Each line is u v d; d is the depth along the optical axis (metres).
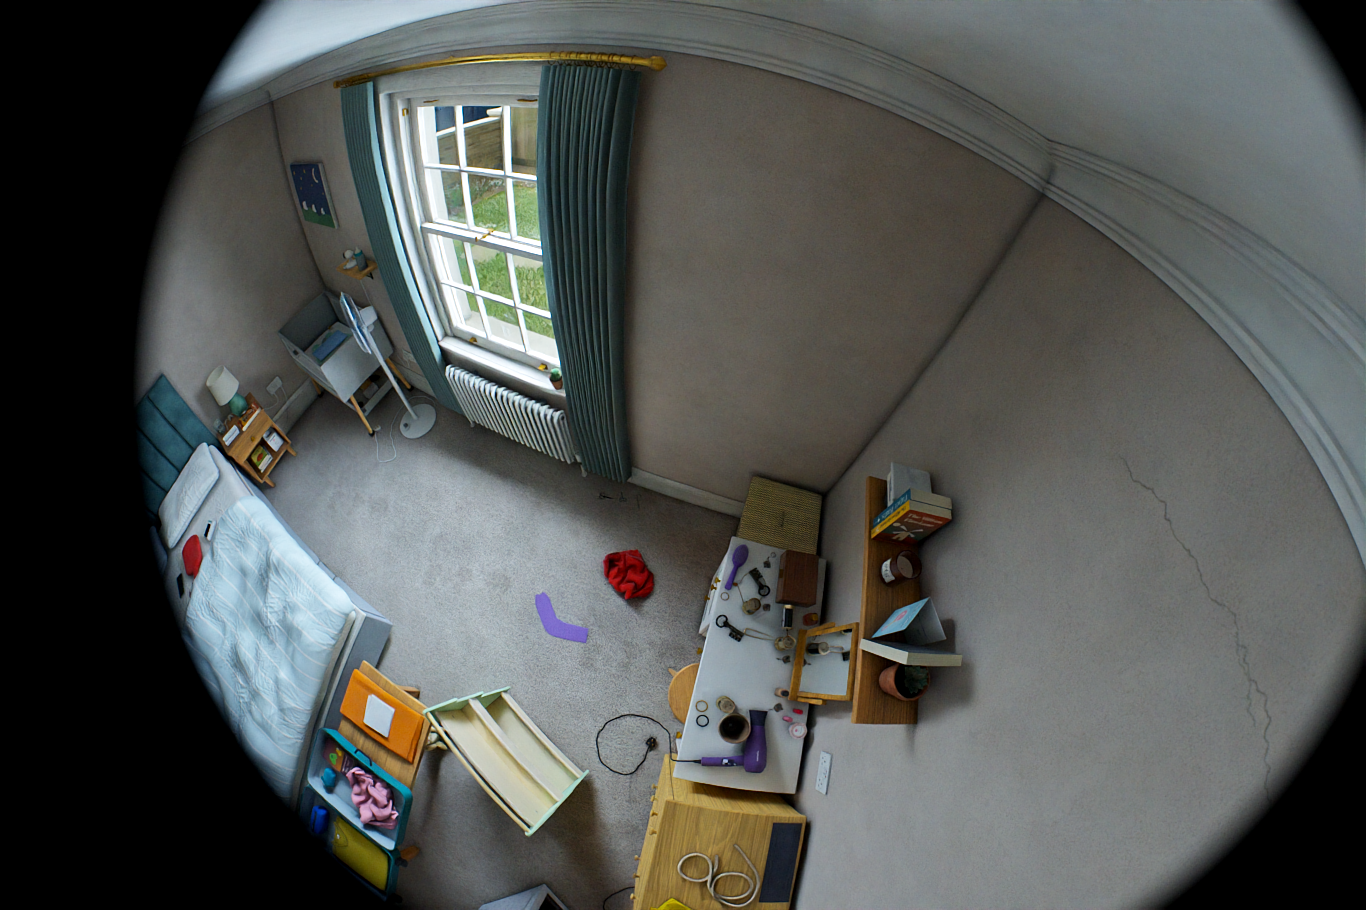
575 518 2.015
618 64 0.670
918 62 0.539
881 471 1.411
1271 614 0.126
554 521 1.952
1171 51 0.084
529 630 1.482
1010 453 0.734
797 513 1.867
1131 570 0.353
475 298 1.500
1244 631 0.150
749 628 1.272
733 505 2.259
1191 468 0.310
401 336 1.732
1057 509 0.548
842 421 1.581
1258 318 0.221
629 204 1.036
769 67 0.712
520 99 0.852
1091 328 0.576
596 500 2.142
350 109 0.612
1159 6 0.060
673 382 1.580
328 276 1.430
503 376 1.790
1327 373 0.116
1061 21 0.141
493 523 1.787
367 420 1.767
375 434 1.734
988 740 0.427
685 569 2.033
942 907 0.207
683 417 1.741
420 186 1.101
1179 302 0.374
